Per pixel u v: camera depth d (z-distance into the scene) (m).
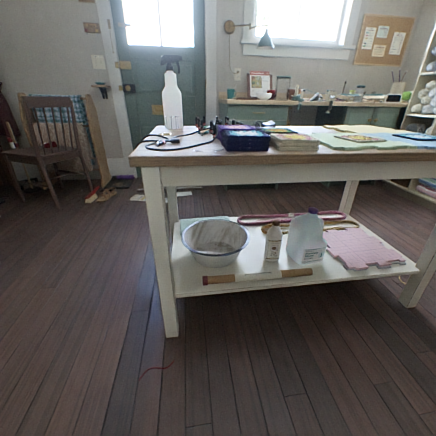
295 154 0.673
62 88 2.341
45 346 0.929
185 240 1.061
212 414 0.742
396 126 2.735
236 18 2.302
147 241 1.612
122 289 1.210
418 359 0.915
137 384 0.816
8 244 1.546
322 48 2.519
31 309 1.087
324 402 0.778
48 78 2.288
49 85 2.314
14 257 1.425
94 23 2.147
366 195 2.472
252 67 2.514
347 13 2.432
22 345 0.931
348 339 0.985
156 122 2.596
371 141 0.809
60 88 2.339
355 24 2.463
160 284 0.837
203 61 2.405
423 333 1.018
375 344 0.967
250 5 2.257
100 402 0.764
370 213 2.082
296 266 1.066
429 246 1.010
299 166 0.729
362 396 0.796
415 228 1.854
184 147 0.696
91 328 1.005
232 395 0.791
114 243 1.582
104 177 2.549
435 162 0.800
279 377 0.845
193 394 0.791
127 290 1.204
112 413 0.739
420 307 1.145
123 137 2.613
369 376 0.855
